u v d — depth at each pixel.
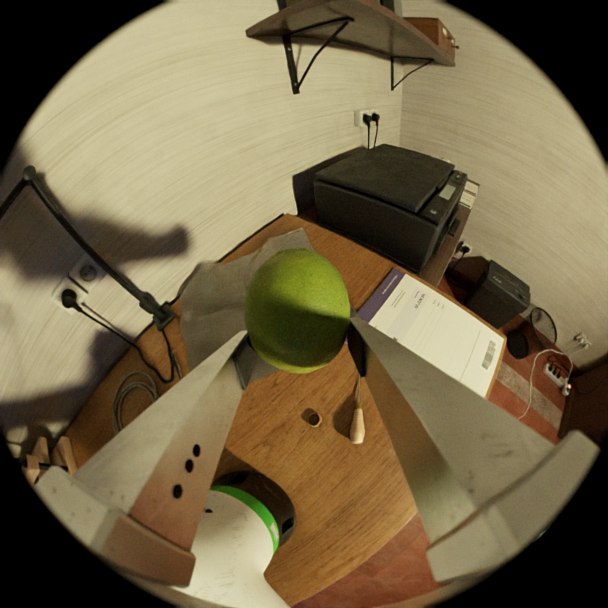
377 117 0.572
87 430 0.284
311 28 0.186
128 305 0.391
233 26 0.155
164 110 0.222
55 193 0.150
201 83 0.228
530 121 0.292
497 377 0.839
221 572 0.055
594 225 0.270
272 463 0.259
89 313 0.308
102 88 0.106
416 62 0.441
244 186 0.474
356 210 0.459
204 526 0.093
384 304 0.383
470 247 0.978
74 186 0.177
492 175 0.624
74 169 0.160
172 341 0.406
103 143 0.178
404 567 0.373
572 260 0.459
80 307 0.257
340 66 0.375
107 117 0.152
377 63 0.429
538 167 0.400
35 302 0.182
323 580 0.124
